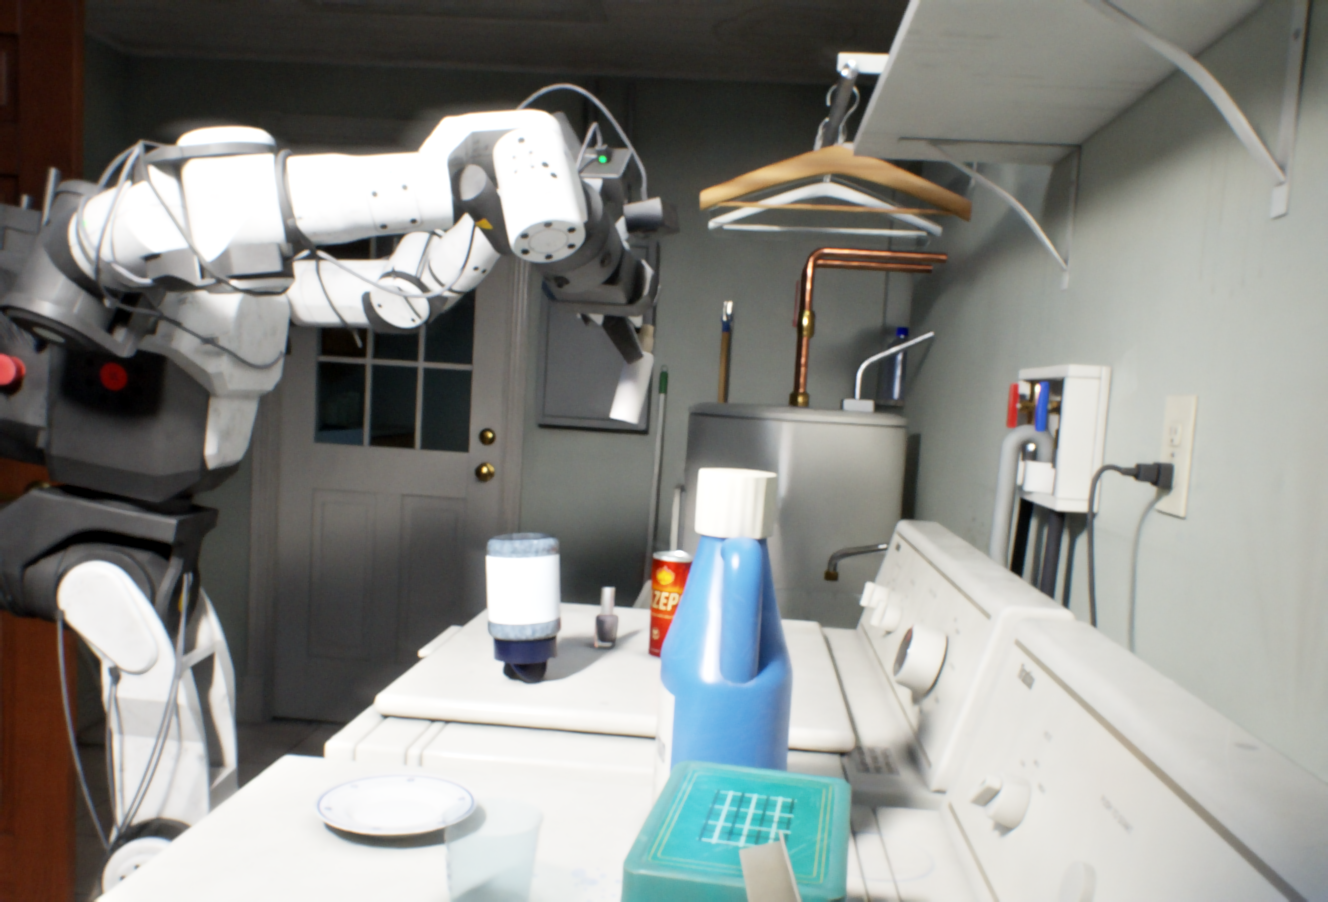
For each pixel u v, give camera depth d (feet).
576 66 11.887
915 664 3.513
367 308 4.772
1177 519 3.470
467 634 4.463
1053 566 4.378
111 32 11.705
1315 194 2.741
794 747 3.460
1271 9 3.055
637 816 2.869
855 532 7.821
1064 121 4.439
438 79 12.076
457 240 4.558
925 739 3.424
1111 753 2.093
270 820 2.701
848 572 7.832
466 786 2.861
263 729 12.600
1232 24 3.257
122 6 10.815
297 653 12.877
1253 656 2.901
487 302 12.361
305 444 12.655
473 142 3.171
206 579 12.761
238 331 4.189
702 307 12.077
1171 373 3.603
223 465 4.472
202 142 2.985
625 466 12.289
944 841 2.826
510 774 3.262
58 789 7.612
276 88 12.215
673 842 1.873
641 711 3.539
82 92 7.280
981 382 6.570
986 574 3.701
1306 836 1.484
